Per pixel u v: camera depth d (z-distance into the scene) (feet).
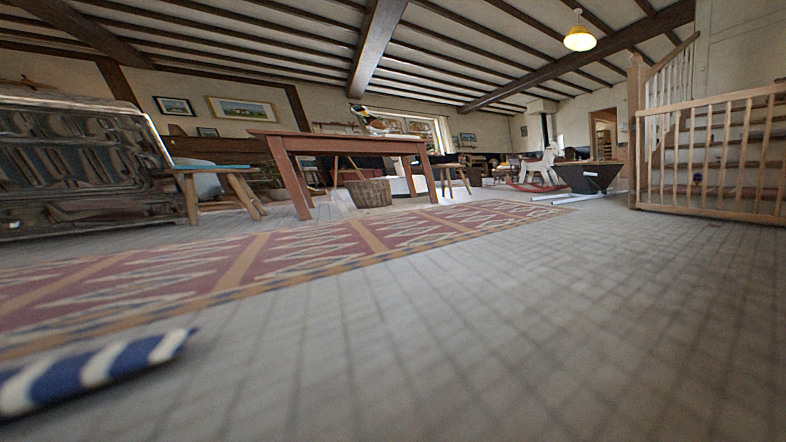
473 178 11.804
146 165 4.178
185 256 2.648
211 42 9.112
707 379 0.987
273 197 7.831
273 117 13.050
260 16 7.797
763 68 5.658
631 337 1.238
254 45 9.541
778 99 5.328
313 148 4.548
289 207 6.318
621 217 4.036
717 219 3.710
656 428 0.810
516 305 1.554
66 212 3.608
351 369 1.087
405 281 1.932
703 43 6.331
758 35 5.577
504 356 1.137
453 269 2.137
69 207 3.626
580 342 1.213
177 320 1.493
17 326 1.459
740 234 2.921
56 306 1.677
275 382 1.030
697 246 2.547
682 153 5.338
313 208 6.023
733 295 1.599
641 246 2.595
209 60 10.679
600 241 2.803
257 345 1.256
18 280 2.133
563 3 7.578
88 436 0.835
